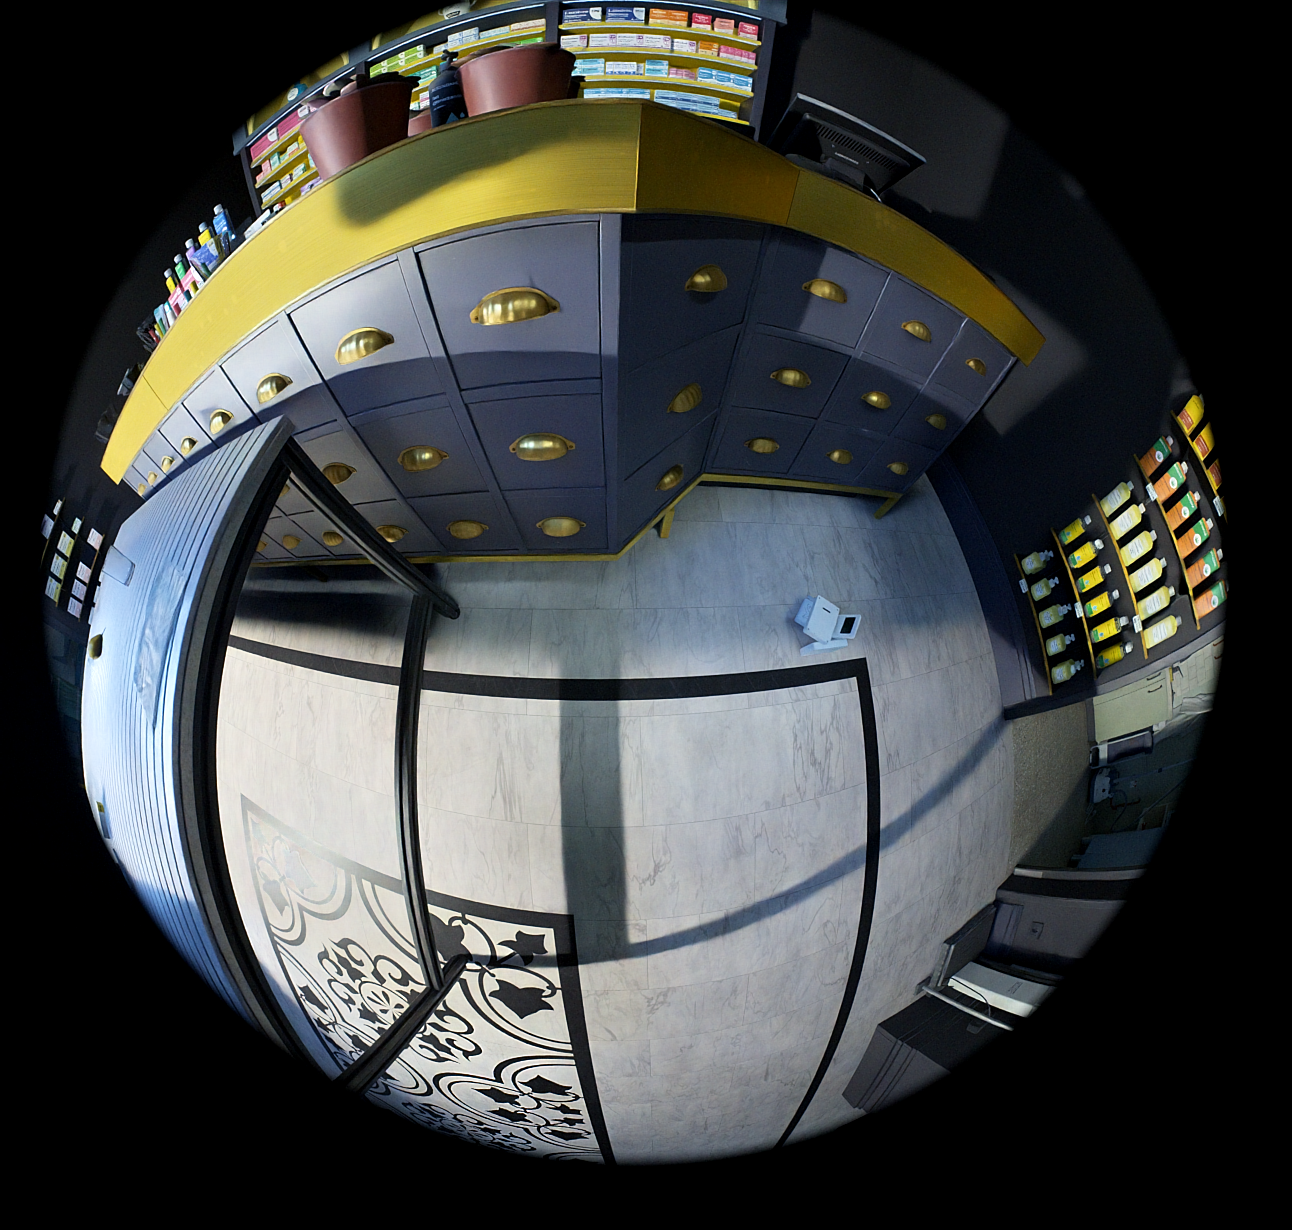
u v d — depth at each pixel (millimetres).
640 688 933
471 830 710
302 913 360
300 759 696
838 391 709
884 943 461
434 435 486
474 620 994
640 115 96
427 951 354
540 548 867
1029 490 765
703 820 766
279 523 629
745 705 919
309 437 410
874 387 676
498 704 888
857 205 255
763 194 251
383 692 862
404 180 111
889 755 830
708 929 595
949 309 394
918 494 1372
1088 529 452
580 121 100
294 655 864
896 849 664
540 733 861
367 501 618
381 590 1015
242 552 244
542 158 133
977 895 441
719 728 888
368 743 780
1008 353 406
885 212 245
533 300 296
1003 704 859
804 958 498
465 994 382
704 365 583
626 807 781
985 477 1032
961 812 681
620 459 586
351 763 738
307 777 673
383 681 878
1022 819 565
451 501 653
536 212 187
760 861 701
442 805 732
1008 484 889
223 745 597
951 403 648
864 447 890
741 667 969
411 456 501
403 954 423
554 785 798
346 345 276
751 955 532
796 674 962
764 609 1055
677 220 262
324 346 274
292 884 421
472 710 872
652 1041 327
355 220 127
